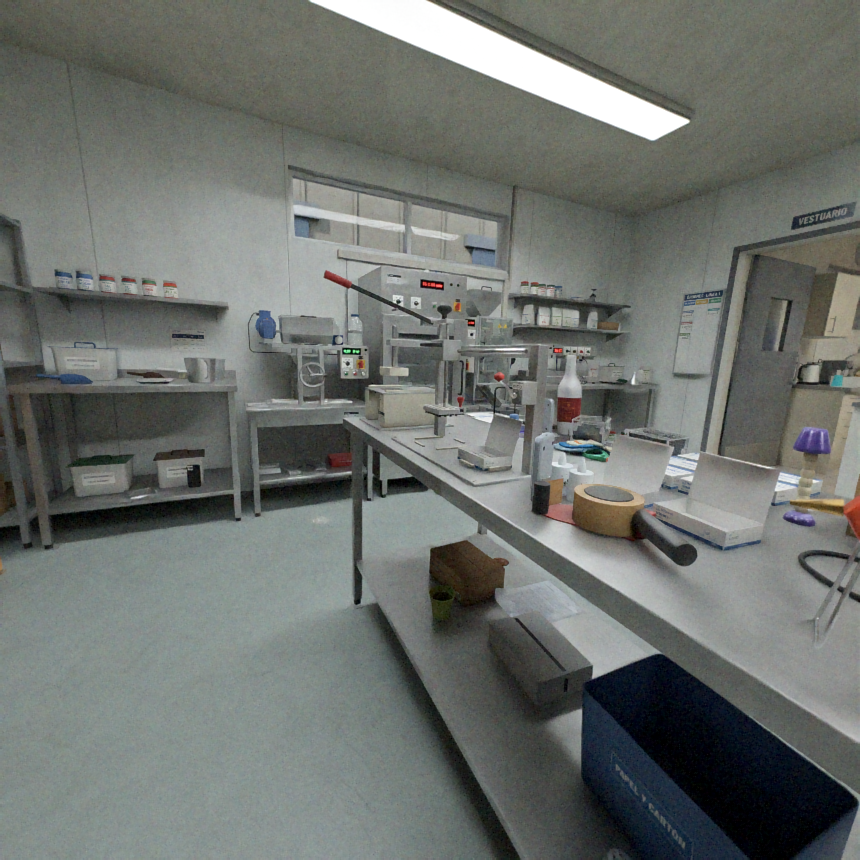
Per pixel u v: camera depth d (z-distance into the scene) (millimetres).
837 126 2775
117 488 2466
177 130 2635
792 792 740
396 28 1941
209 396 2975
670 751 943
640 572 522
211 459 3056
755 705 359
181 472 2609
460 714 1025
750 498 636
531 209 3918
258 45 2165
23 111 2332
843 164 3026
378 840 949
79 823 977
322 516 2747
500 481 865
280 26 2035
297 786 1058
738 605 460
